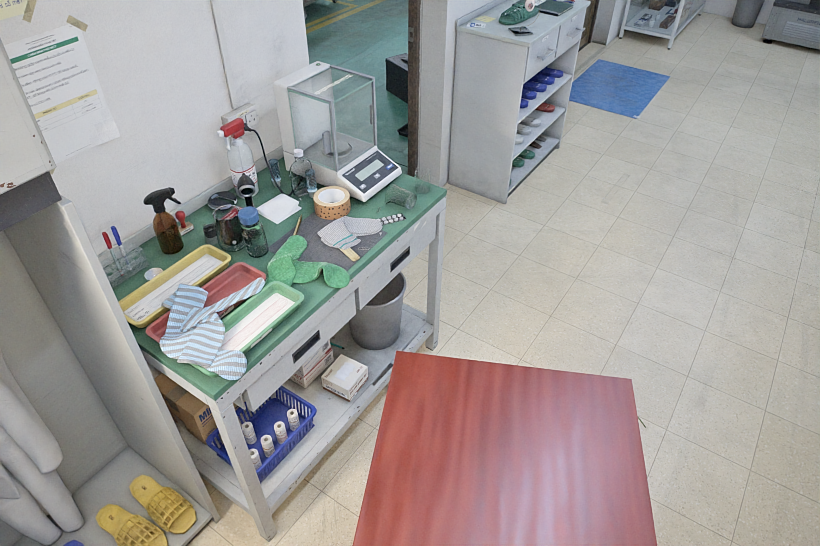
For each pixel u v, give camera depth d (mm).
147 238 1682
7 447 1435
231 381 1312
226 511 1870
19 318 1462
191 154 1740
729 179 3399
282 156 2039
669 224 3058
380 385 2066
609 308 2582
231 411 1356
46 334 1545
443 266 2792
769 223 3072
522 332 2472
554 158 3560
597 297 2635
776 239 2967
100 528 1750
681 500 1903
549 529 1072
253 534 1814
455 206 3168
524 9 2772
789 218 3108
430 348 2385
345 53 4832
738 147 3690
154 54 1510
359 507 1885
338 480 1957
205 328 1376
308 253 1644
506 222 3061
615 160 3549
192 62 1618
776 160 3573
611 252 2879
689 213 3135
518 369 1358
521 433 1228
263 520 1700
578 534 1064
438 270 2100
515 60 2670
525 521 1083
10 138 876
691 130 3856
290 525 1838
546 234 2985
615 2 4780
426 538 1059
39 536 1633
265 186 1904
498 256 2850
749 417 2148
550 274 2752
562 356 2373
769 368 2325
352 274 1589
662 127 3882
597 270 2776
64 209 1014
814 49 5057
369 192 1814
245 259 1625
